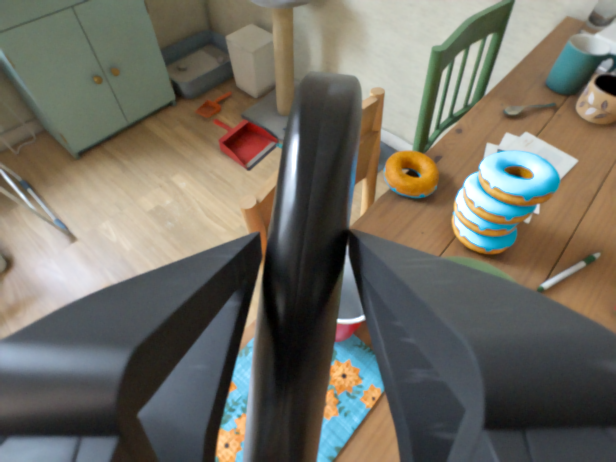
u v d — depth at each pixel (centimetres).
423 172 62.9
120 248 143.9
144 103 178.2
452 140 71.6
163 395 7.9
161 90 181.2
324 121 10.8
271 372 9.9
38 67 136.4
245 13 192.7
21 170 166.9
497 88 81.6
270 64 190.3
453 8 121.9
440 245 57.6
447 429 7.3
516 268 55.4
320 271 9.9
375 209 61.6
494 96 79.9
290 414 10.0
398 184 61.1
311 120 10.9
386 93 162.4
